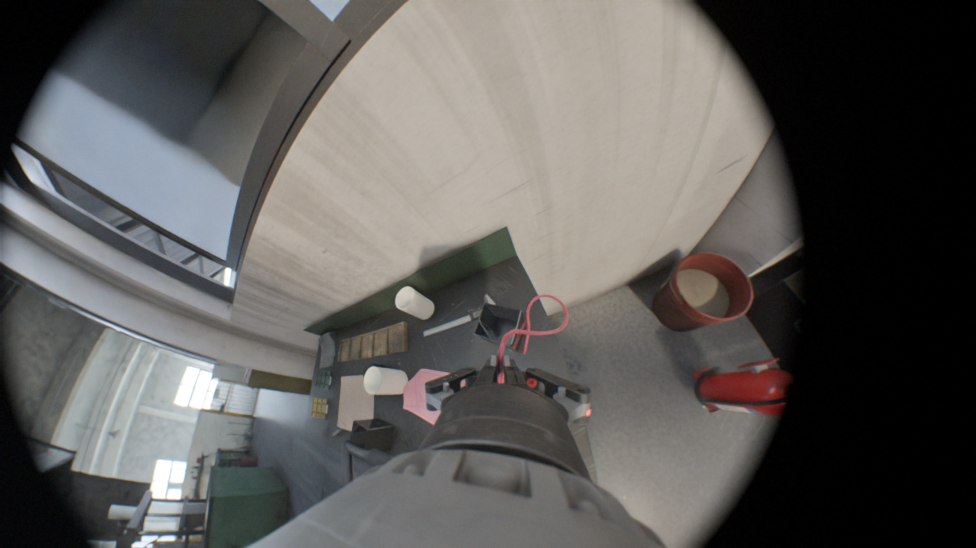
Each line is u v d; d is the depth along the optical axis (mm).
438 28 118
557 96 158
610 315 629
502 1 82
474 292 468
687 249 357
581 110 163
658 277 494
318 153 251
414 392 429
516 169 266
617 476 309
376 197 328
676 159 155
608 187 256
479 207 340
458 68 155
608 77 113
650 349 439
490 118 204
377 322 699
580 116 170
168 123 216
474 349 396
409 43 134
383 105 199
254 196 424
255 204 452
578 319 743
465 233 401
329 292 626
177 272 748
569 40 96
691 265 313
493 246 402
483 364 364
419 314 510
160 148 252
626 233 350
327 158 260
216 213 460
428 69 159
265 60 186
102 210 632
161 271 686
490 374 126
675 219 269
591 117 166
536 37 106
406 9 102
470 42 127
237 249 598
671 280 358
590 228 355
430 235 409
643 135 154
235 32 132
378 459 67
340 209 348
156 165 282
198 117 232
